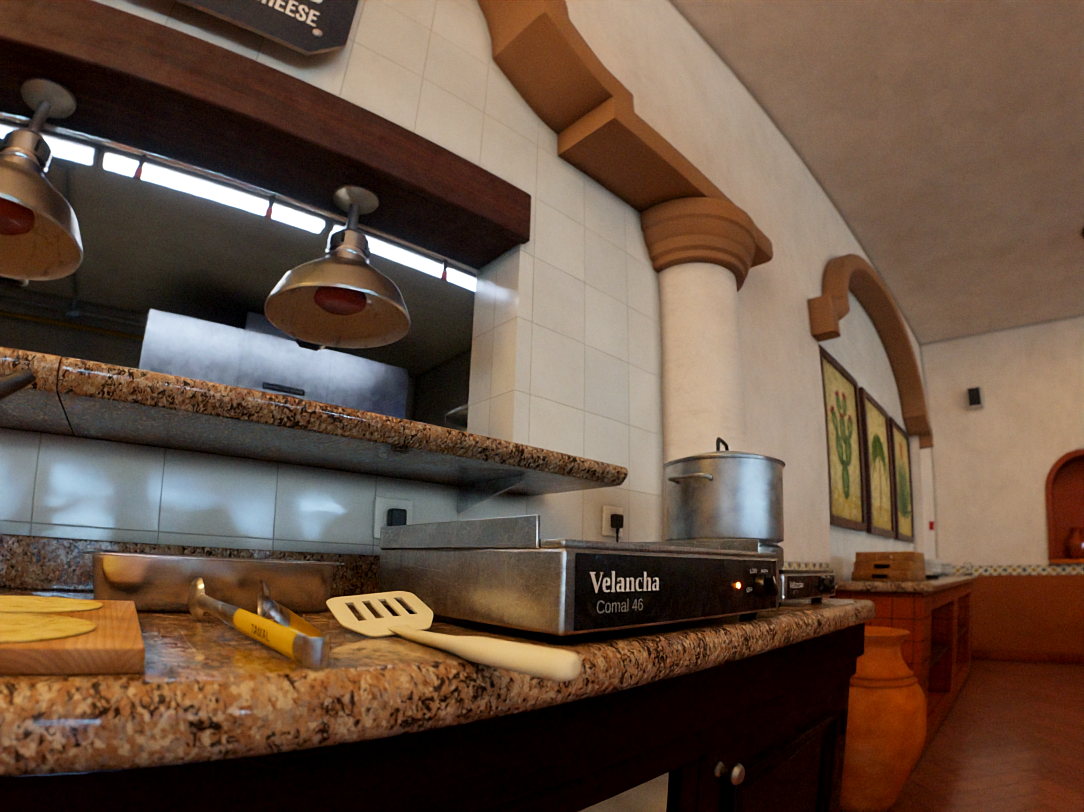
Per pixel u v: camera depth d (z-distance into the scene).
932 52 1.899
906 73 2.071
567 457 0.991
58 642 0.237
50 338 3.067
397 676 0.341
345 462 0.922
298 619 0.411
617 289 1.614
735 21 1.986
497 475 1.032
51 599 0.404
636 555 0.526
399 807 0.352
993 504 4.713
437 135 1.177
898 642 1.809
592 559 0.483
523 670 0.324
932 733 2.492
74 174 1.950
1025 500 4.464
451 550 0.590
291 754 0.306
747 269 1.764
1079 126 2.019
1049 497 4.268
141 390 0.536
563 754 0.461
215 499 0.844
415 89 1.134
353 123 0.991
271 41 0.885
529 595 0.487
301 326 1.190
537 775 0.440
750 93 2.431
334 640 0.441
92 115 0.756
